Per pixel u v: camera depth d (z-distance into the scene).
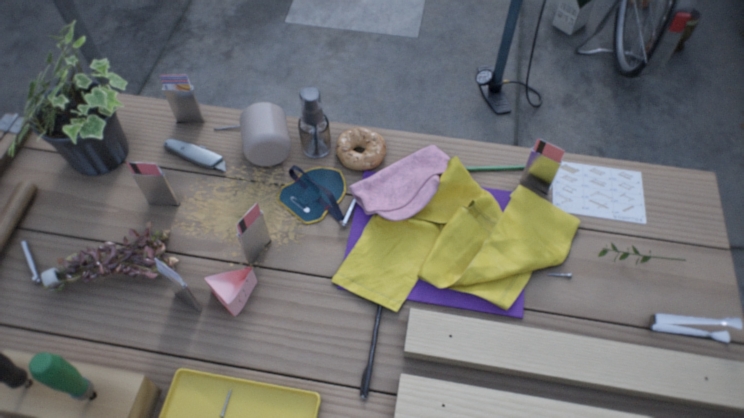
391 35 2.289
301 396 0.747
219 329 0.803
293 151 0.982
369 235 0.881
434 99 2.093
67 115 0.875
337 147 0.958
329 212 0.912
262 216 0.817
